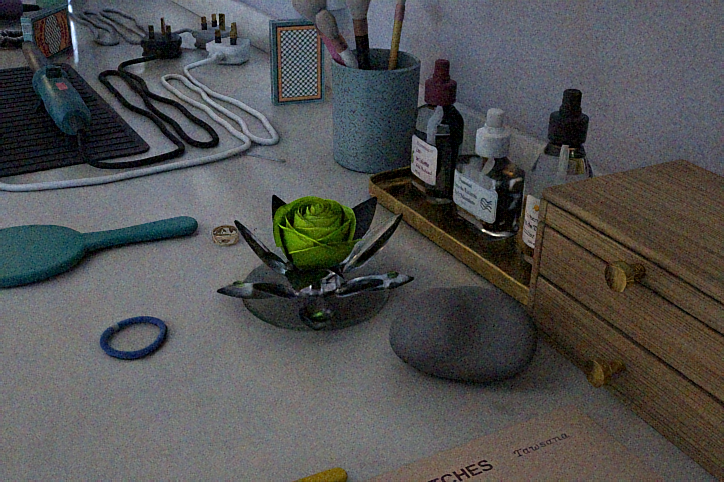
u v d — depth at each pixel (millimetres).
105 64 1067
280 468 417
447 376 474
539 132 708
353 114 736
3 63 1062
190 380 480
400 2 758
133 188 721
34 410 454
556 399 471
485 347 467
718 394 404
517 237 643
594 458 424
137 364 493
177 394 469
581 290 480
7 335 517
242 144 821
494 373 466
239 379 482
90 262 602
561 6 654
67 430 440
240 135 828
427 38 820
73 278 581
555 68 675
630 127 620
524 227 587
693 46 557
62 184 715
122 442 432
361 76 716
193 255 615
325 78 997
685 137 579
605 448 431
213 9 1264
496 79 742
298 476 413
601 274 462
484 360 466
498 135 616
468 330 469
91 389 471
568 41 656
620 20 606
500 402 468
